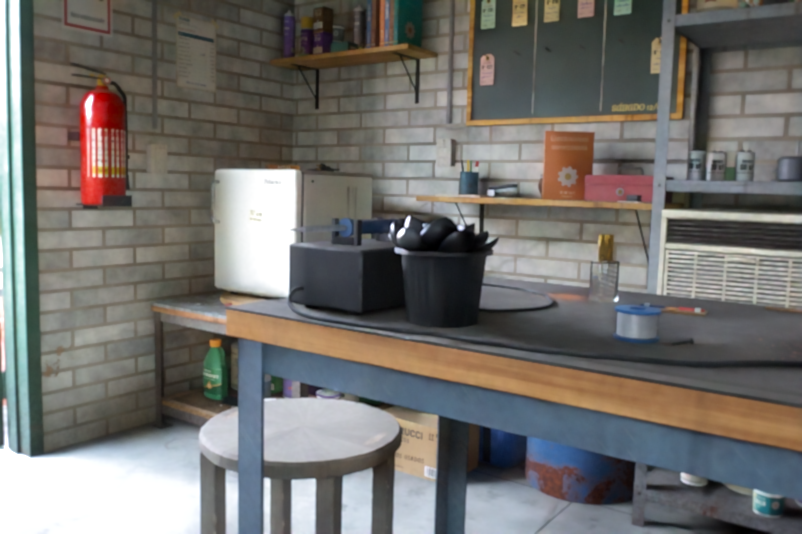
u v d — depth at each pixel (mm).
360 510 2254
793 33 2152
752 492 2136
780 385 544
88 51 2656
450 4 2962
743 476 534
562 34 2699
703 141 2427
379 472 1207
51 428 2657
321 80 3422
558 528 2165
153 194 2935
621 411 571
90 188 2577
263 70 3363
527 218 2850
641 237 2594
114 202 2597
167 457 2645
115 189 2607
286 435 1108
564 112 2716
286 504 1292
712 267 1931
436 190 3089
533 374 613
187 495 2325
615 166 2631
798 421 497
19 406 2609
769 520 1977
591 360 612
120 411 2890
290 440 1087
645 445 575
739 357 638
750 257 1874
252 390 835
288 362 803
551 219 2791
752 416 514
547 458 2394
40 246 2569
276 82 3436
